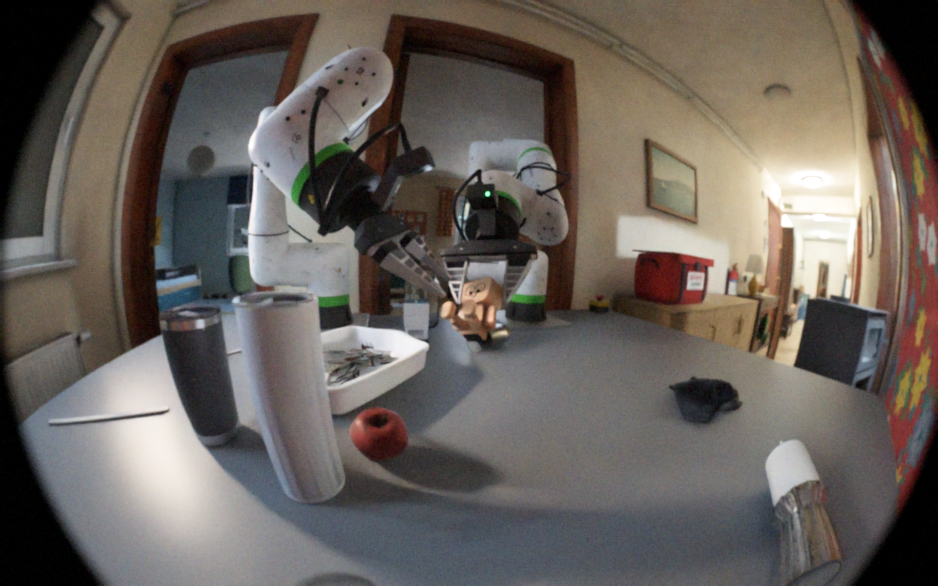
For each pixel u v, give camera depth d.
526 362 0.624
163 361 0.363
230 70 1.259
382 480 0.250
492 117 2.829
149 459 0.139
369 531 0.180
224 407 0.238
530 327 0.907
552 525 0.199
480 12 0.971
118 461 0.098
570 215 1.282
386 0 0.818
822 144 1.122
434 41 1.008
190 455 0.185
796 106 0.960
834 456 0.128
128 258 0.610
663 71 1.349
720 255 1.898
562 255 1.314
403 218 5.315
